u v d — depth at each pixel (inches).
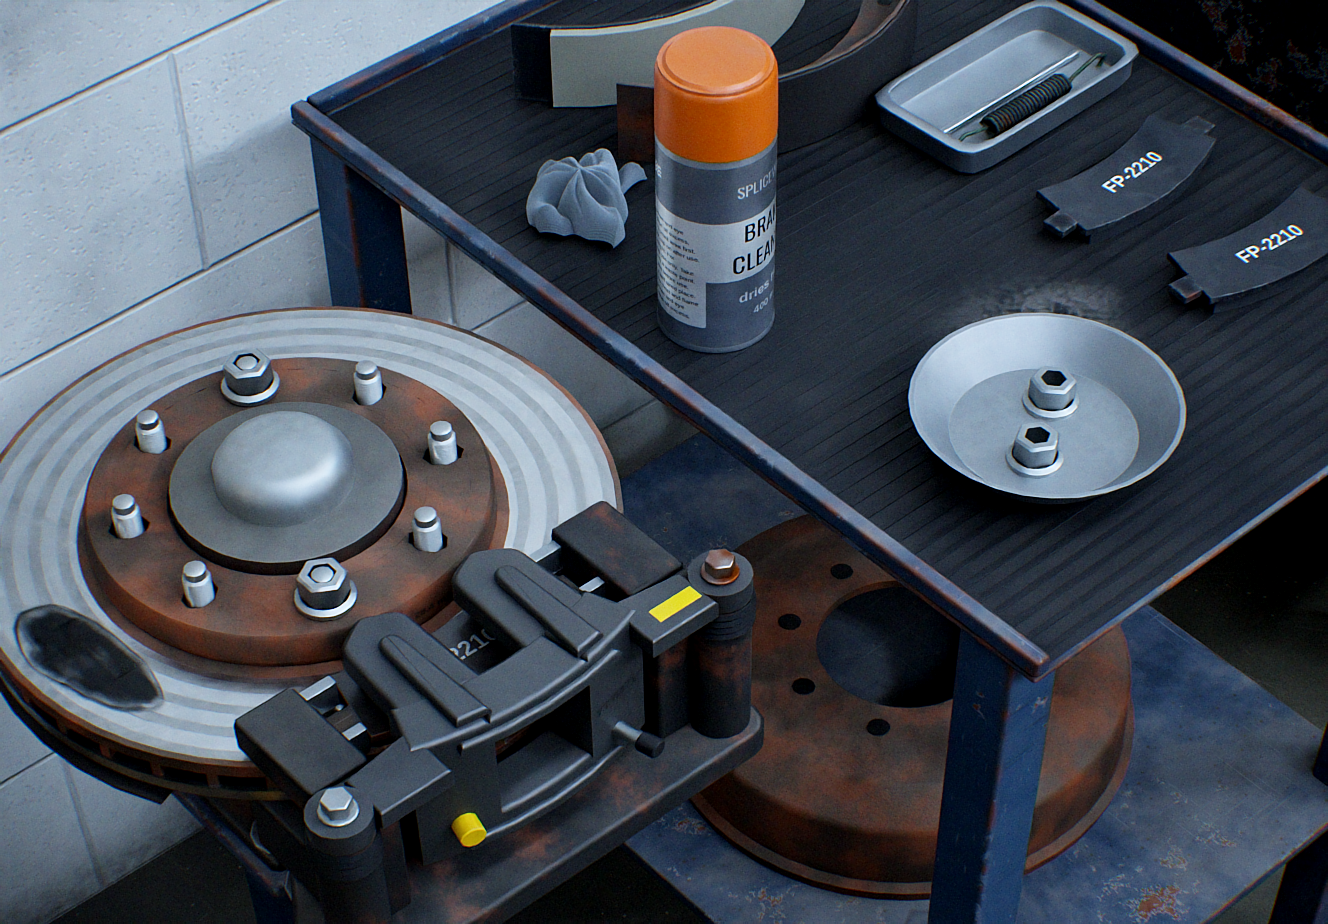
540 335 88.66
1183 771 79.86
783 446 61.10
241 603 54.46
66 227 71.89
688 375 62.70
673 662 55.39
